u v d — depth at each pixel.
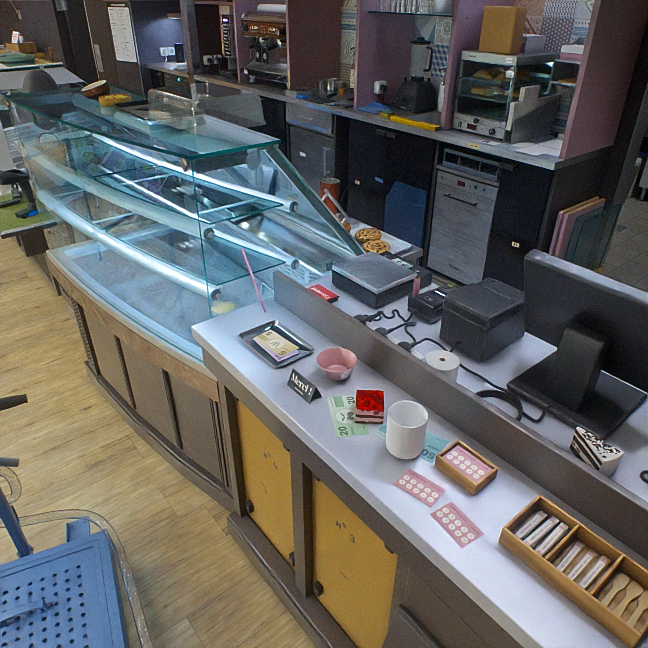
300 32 3.988
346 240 1.813
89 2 6.000
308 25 4.005
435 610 1.057
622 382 1.267
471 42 2.975
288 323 1.521
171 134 1.645
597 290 1.070
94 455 2.354
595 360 1.112
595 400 1.211
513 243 2.970
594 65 2.444
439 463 1.058
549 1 2.902
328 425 1.170
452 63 2.951
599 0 2.263
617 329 1.094
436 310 1.502
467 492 1.016
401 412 1.101
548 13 2.929
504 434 1.058
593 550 0.904
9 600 1.606
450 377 1.226
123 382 2.375
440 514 0.973
